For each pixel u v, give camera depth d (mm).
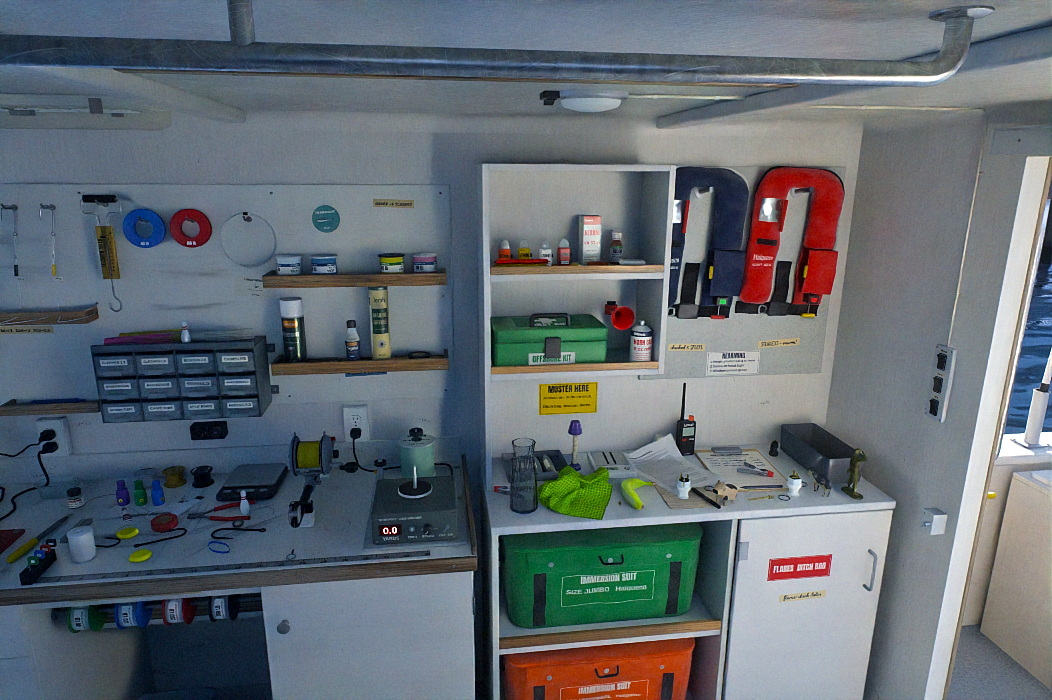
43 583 1588
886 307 2096
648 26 763
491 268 1882
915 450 1988
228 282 2023
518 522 1875
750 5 664
